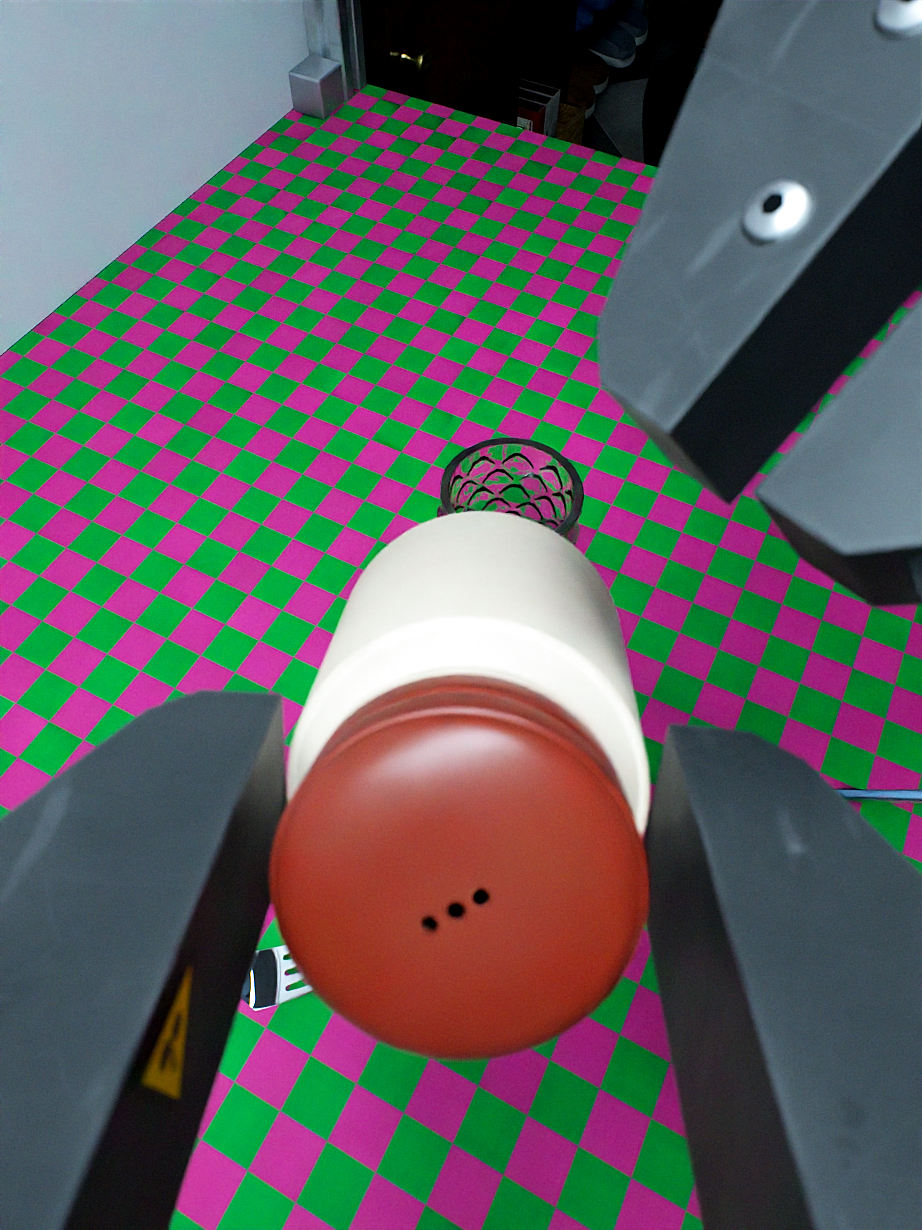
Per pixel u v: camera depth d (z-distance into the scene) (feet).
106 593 1.796
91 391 2.113
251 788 0.307
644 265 0.295
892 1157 0.199
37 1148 0.190
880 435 0.246
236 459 1.999
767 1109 0.215
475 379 2.149
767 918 0.259
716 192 0.286
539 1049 1.346
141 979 0.228
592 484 1.968
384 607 0.401
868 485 0.245
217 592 1.799
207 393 2.114
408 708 0.279
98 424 2.054
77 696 1.667
